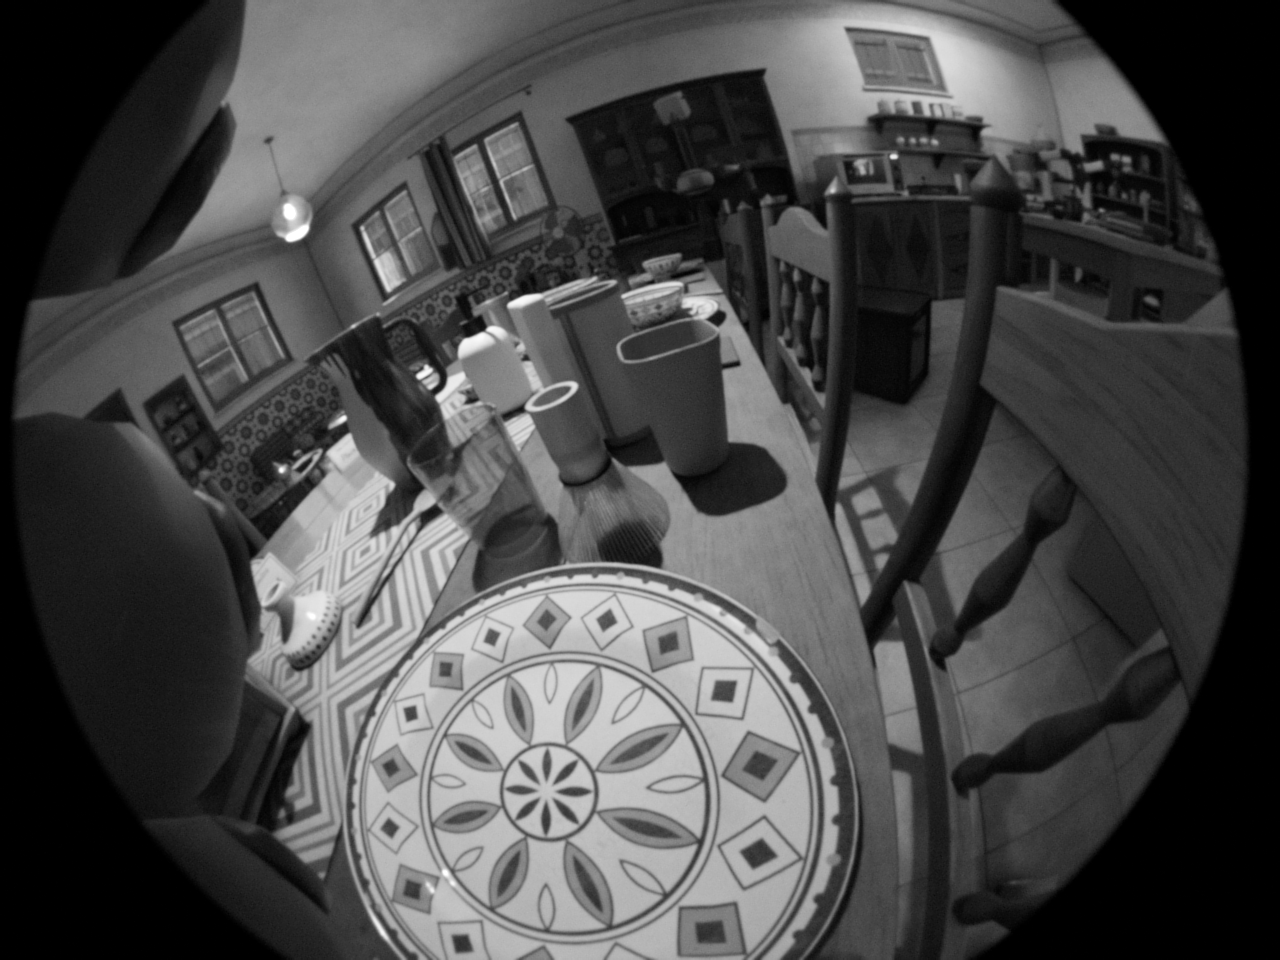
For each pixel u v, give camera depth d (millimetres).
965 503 835
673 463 256
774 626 151
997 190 83
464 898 58
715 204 2559
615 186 2346
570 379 276
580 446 194
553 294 1017
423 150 2235
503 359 446
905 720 486
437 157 2311
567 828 89
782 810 72
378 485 443
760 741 97
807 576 166
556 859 77
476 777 112
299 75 745
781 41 1531
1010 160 1327
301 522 450
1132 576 240
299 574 313
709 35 1614
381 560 262
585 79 1982
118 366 860
